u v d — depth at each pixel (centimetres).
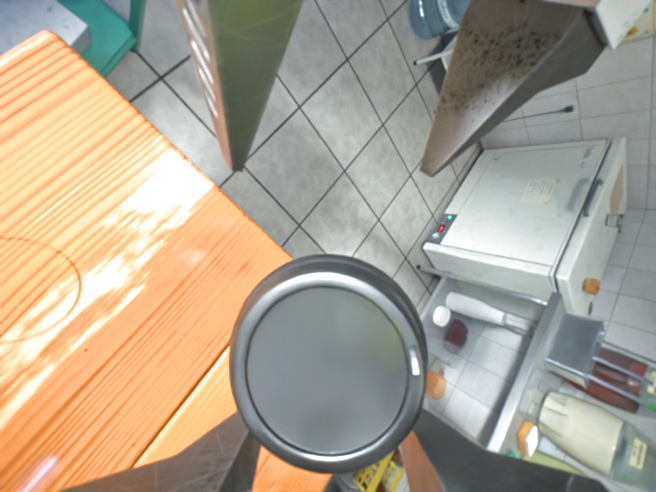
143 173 22.5
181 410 26.9
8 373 19.5
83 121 20.0
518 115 199.0
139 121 21.9
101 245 21.6
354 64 148.2
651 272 171.8
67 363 21.3
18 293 19.3
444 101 10.7
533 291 157.5
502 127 212.9
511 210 176.7
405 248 194.1
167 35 99.3
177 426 26.8
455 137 10.5
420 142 188.4
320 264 8.8
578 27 8.0
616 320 166.2
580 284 148.0
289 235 139.0
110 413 23.4
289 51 126.4
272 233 133.5
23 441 20.4
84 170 20.4
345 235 160.5
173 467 7.2
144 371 24.5
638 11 9.0
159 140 22.9
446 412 184.1
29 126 18.5
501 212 180.0
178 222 24.5
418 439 8.2
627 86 152.7
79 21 68.4
